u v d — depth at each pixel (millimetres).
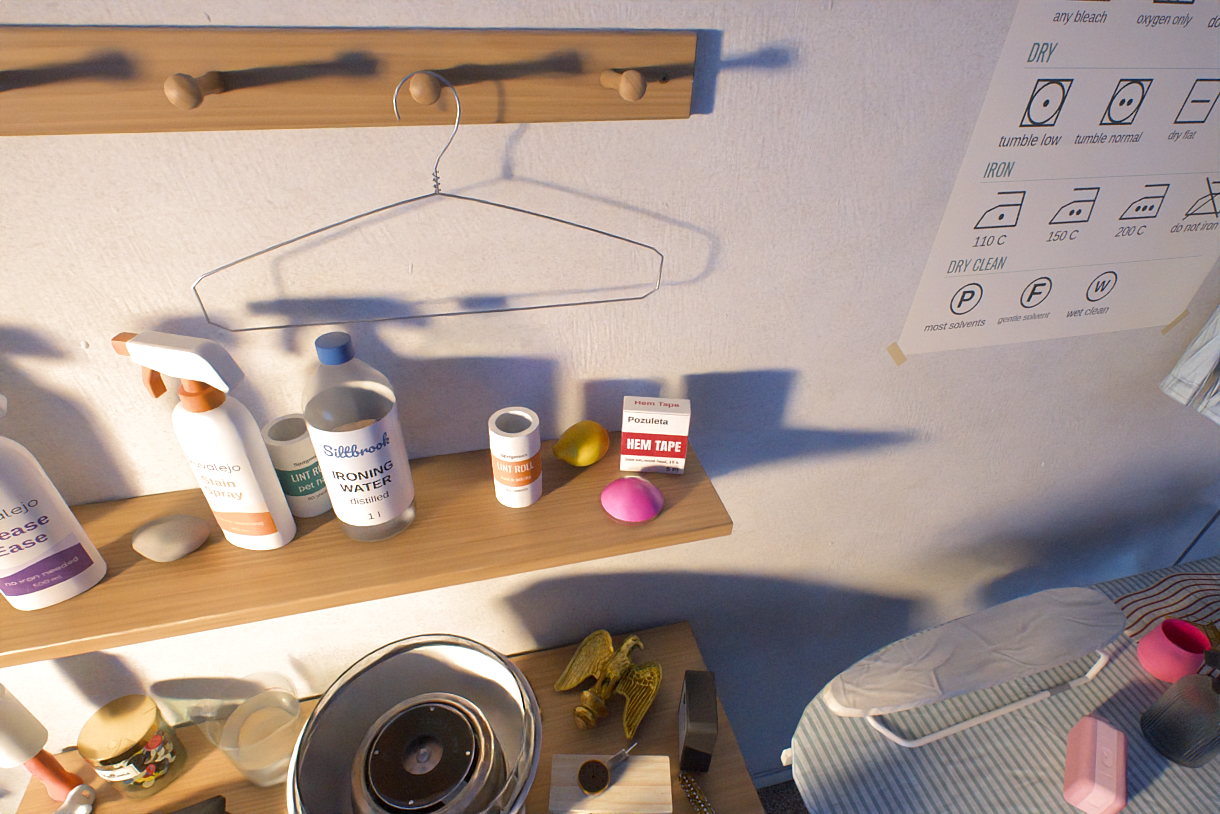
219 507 612
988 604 1392
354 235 599
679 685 1001
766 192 681
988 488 1124
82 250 549
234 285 598
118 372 618
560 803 781
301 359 657
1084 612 940
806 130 652
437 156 538
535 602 987
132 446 666
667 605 1083
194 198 547
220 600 597
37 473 536
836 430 932
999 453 1071
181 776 871
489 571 643
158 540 609
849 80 633
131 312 588
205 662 880
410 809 680
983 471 1090
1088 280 881
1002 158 730
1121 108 731
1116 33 675
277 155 544
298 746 705
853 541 1113
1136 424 1125
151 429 660
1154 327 981
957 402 965
